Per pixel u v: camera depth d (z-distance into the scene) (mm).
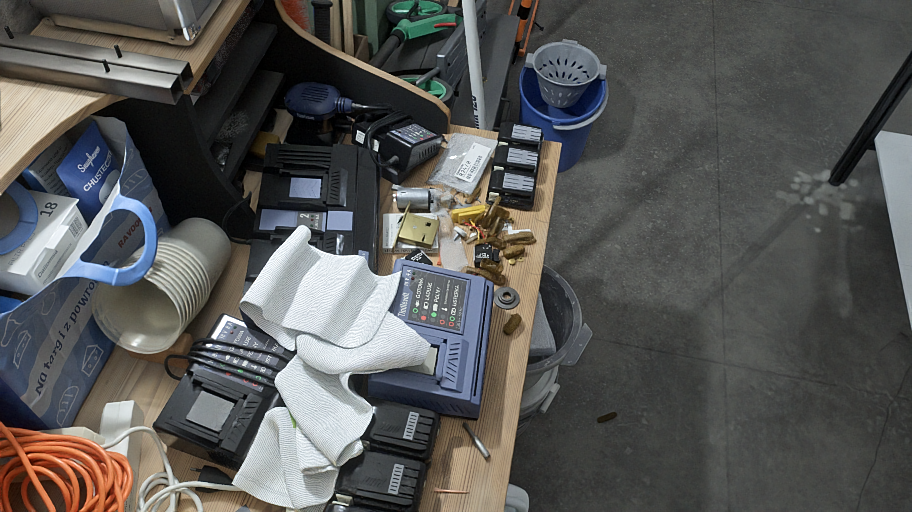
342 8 2174
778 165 2473
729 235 2274
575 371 1961
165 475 984
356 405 1007
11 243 943
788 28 2961
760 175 2441
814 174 2453
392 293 1070
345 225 1164
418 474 948
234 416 978
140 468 1001
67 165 987
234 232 1240
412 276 1108
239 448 952
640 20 2958
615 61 2788
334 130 1371
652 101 2653
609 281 2149
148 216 974
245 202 1190
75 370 1035
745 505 1755
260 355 1031
